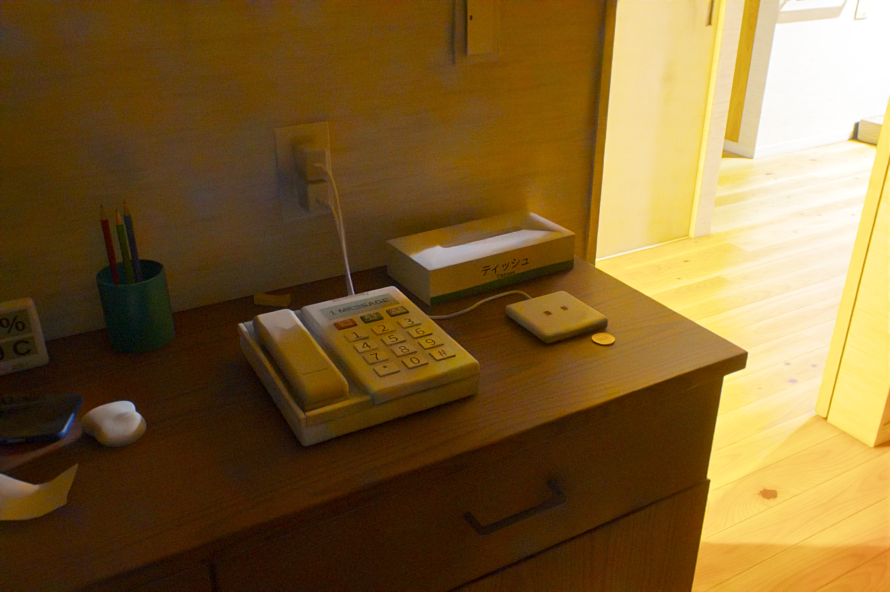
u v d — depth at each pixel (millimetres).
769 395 2285
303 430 737
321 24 958
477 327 962
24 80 829
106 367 883
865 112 4693
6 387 847
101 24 844
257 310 1004
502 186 1180
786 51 4176
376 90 1025
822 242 3299
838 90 4499
